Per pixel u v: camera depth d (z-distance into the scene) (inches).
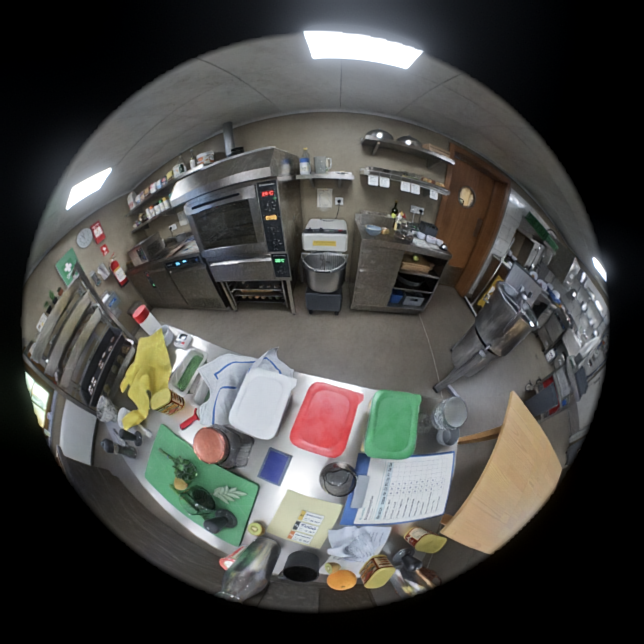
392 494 9.63
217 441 9.83
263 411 13.62
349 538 6.42
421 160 35.33
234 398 16.61
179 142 23.48
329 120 29.56
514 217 31.95
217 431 10.42
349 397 14.30
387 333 66.37
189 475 9.23
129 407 13.94
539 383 26.08
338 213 61.37
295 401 17.62
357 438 14.58
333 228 53.48
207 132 26.60
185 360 18.36
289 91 13.22
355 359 59.41
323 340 65.36
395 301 68.57
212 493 8.95
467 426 36.54
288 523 8.06
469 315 71.46
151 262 53.84
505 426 13.38
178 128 13.90
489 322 27.91
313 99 18.65
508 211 32.06
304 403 14.09
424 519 6.24
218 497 8.83
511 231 38.61
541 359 41.26
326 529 7.54
